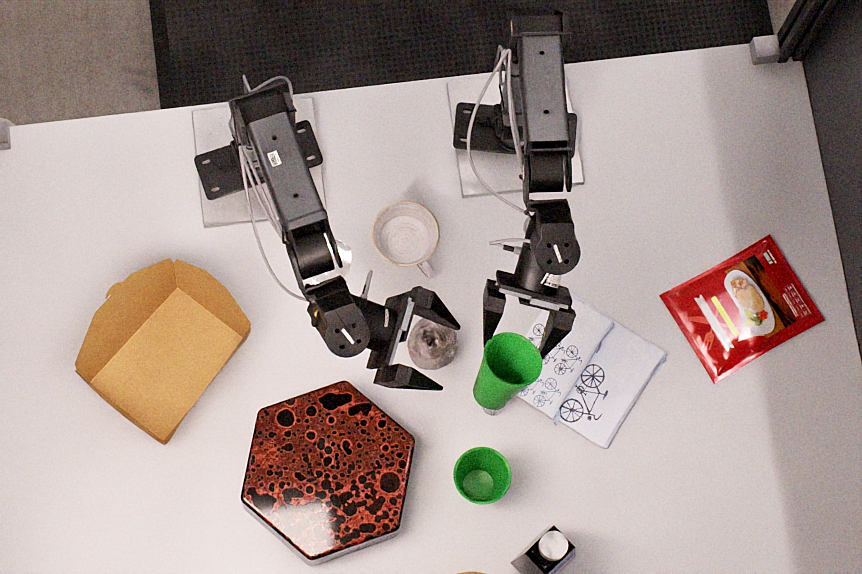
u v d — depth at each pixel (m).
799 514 3.370
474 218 3.506
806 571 3.343
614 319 3.459
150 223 3.491
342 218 3.501
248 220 3.481
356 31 4.456
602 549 3.346
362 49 4.444
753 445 3.402
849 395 3.430
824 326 3.464
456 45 4.452
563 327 3.035
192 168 3.521
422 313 3.059
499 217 3.508
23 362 3.416
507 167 3.519
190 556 3.328
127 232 3.485
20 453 3.371
